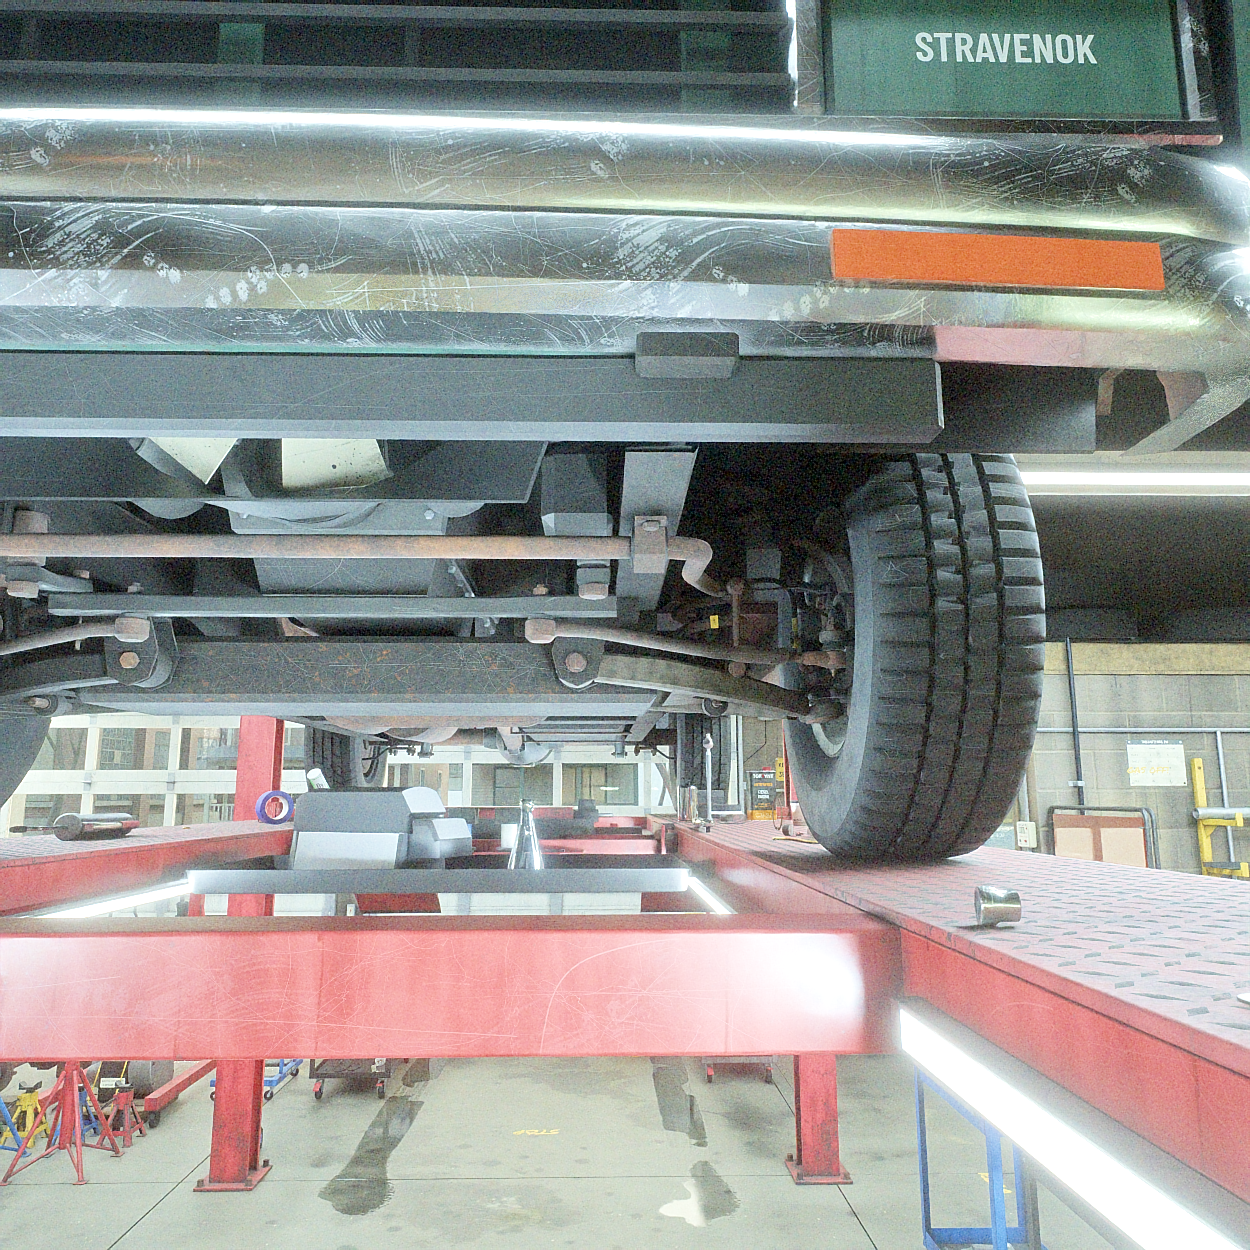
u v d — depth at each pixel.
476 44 0.949
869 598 1.269
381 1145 5.240
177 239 0.716
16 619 1.761
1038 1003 0.569
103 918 0.904
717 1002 0.813
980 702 1.241
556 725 2.808
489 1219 4.325
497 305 0.724
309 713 1.621
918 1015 0.714
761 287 0.729
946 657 1.227
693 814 3.488
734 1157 5.057
